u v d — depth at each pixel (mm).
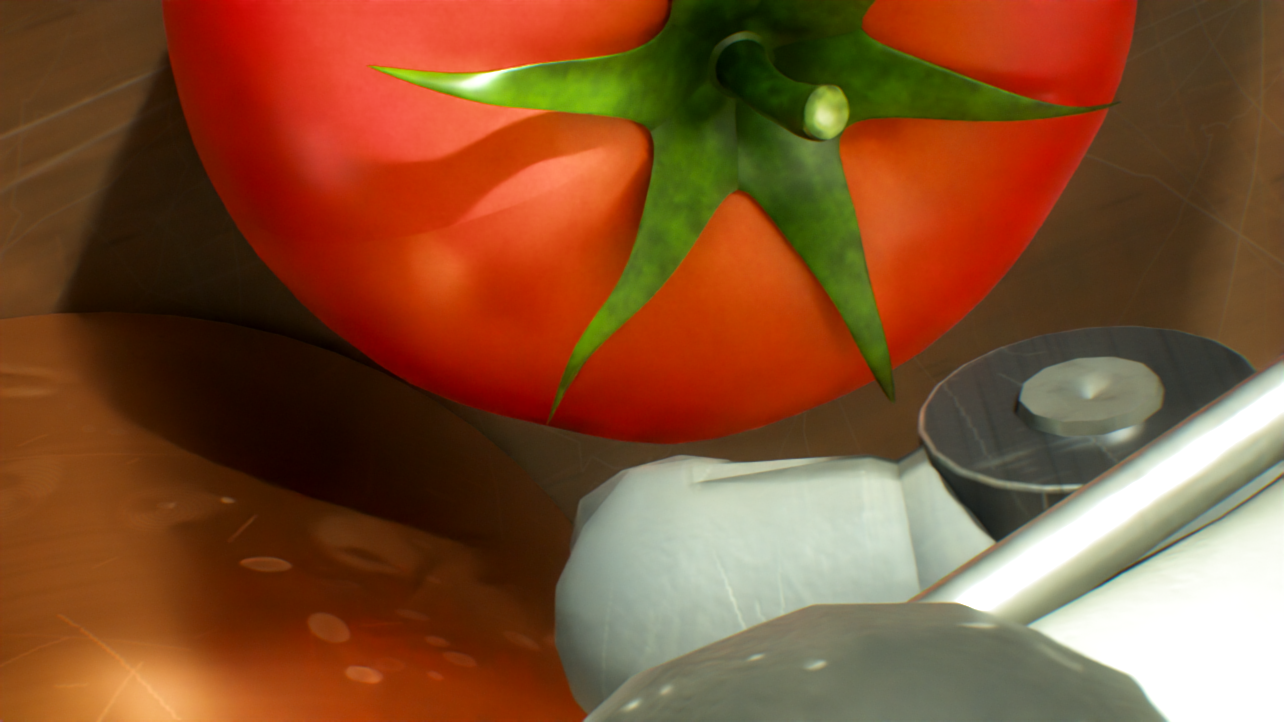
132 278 206
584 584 103
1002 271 183
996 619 63
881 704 58
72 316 202
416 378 178
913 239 174
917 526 101
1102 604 64
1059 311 233
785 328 173
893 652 59
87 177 202
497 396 177
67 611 165
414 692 163
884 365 174
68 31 198
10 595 167
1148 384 102
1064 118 175
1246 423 67
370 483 187
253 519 177
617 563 103
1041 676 59
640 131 166
